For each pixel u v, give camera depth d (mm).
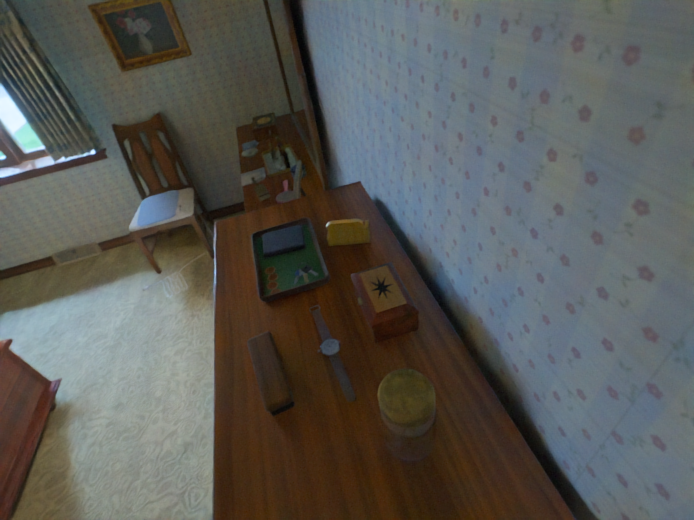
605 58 280
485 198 510
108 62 2549
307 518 517
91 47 2477
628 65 264
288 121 2827
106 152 2895
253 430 626
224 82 2804
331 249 949
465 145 521
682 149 246
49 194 2979
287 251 948
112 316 2692
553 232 393
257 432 622
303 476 559
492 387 678
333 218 1049
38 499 1800
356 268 881
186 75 2713
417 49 579
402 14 594
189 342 2383
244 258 981
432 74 555
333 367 687
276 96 2959
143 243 2784
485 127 460
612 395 377
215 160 3150
